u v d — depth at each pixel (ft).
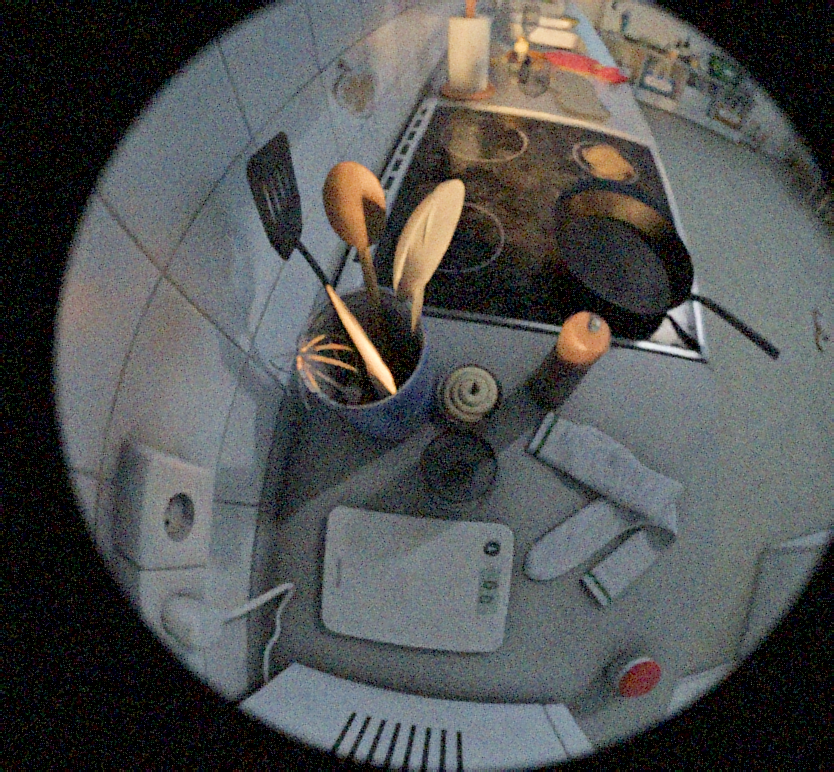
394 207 1.955
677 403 1.557
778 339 5.104
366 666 1.103
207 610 0.551
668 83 7.123
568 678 1.084
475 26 1.811
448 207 0.695
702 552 1.282
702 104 7.288
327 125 1.213
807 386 4.752
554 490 1.416
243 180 0.836
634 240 1.896
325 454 1.451
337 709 0.771
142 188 0.469
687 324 1.719
